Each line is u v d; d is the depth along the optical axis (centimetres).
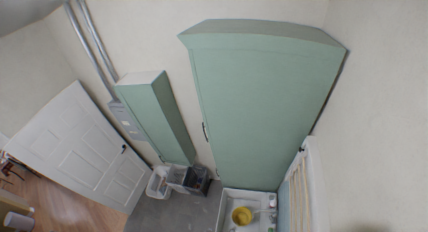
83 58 88.6
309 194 73.8
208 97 70.0
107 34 75.2
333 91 60.1
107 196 155.0
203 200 230.3
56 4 41.3
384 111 30.6
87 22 62.4
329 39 50.8
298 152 89.3
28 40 47.2
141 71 102.6
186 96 121.5
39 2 25.8
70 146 101.1
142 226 192.5
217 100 71.0
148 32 77.8
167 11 67.9
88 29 65.7
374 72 33.7
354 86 44.3
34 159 65.7
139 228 189.7
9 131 46.3
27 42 47.0
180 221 205.6
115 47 84.3
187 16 71.0
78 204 192.6
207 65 56.7
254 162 114.4
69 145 99.9
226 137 93.4
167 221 203.3
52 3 36.3
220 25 55.4
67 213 176.1
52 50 70.8
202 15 70.7
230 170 130.5
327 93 60.1
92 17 63.0
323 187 59.2
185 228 199.6
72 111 98.3
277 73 56.6
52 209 171.4
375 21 29.6
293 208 95.9
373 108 34.9
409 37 19.9
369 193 33.0
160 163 242.6
